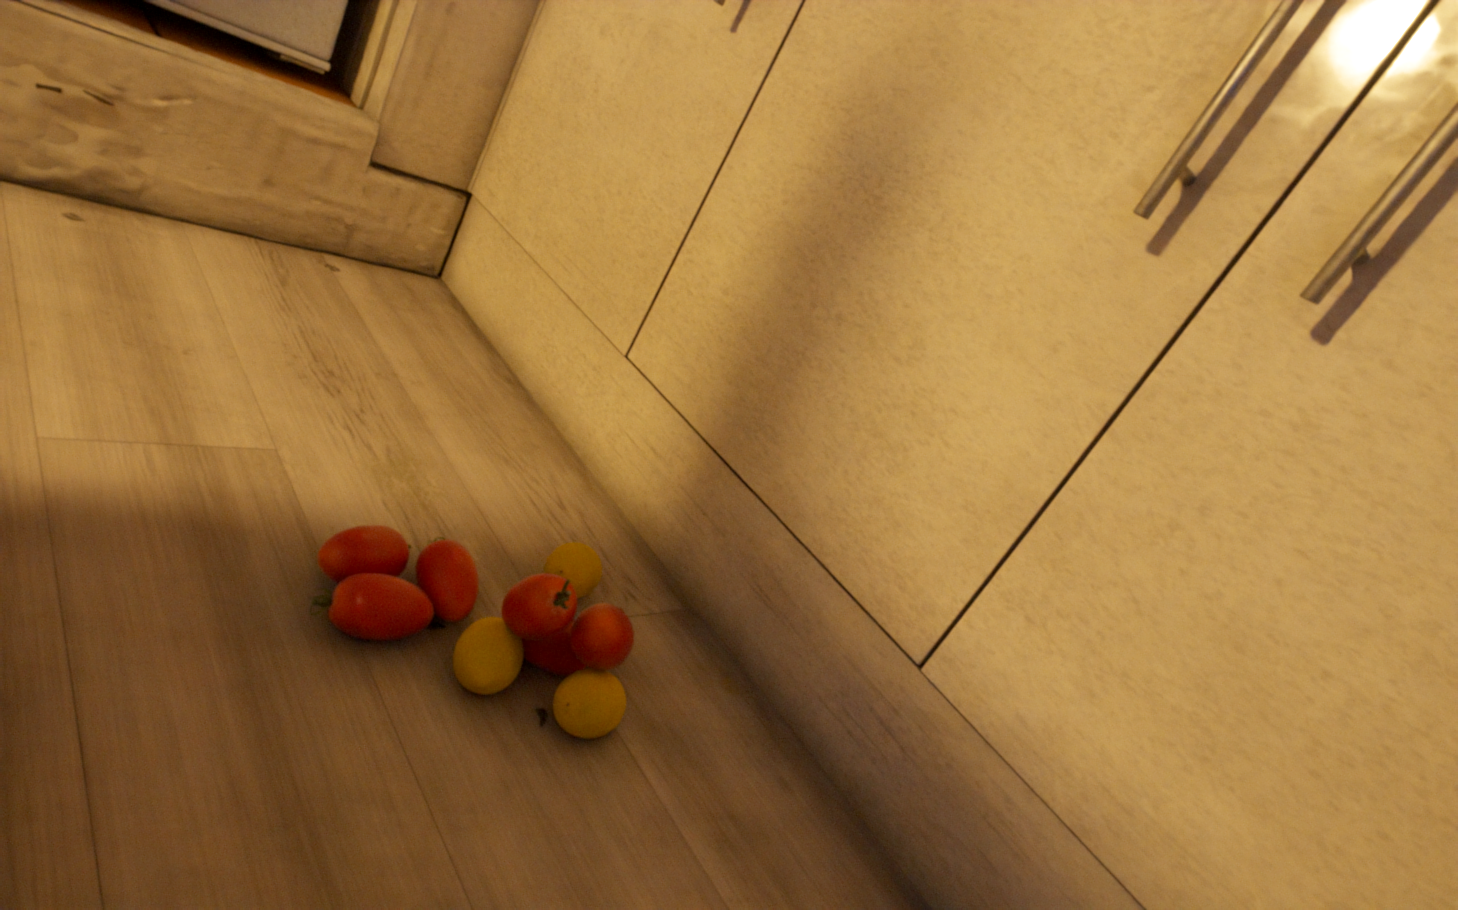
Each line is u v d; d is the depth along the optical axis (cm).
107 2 99.3
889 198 74.7
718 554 87.2
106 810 44.4
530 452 99.6
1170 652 56.5
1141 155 60.1
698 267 91.0
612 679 65.1
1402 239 49.5
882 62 76.1
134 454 67.4
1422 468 48.1
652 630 81.8
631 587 86.2
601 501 98.1
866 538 74.0
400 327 110.6
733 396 86.2
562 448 104.4
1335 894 49.5
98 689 49.7
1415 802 47.3
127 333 80.4
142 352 79.1
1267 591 52.9
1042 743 62.1
